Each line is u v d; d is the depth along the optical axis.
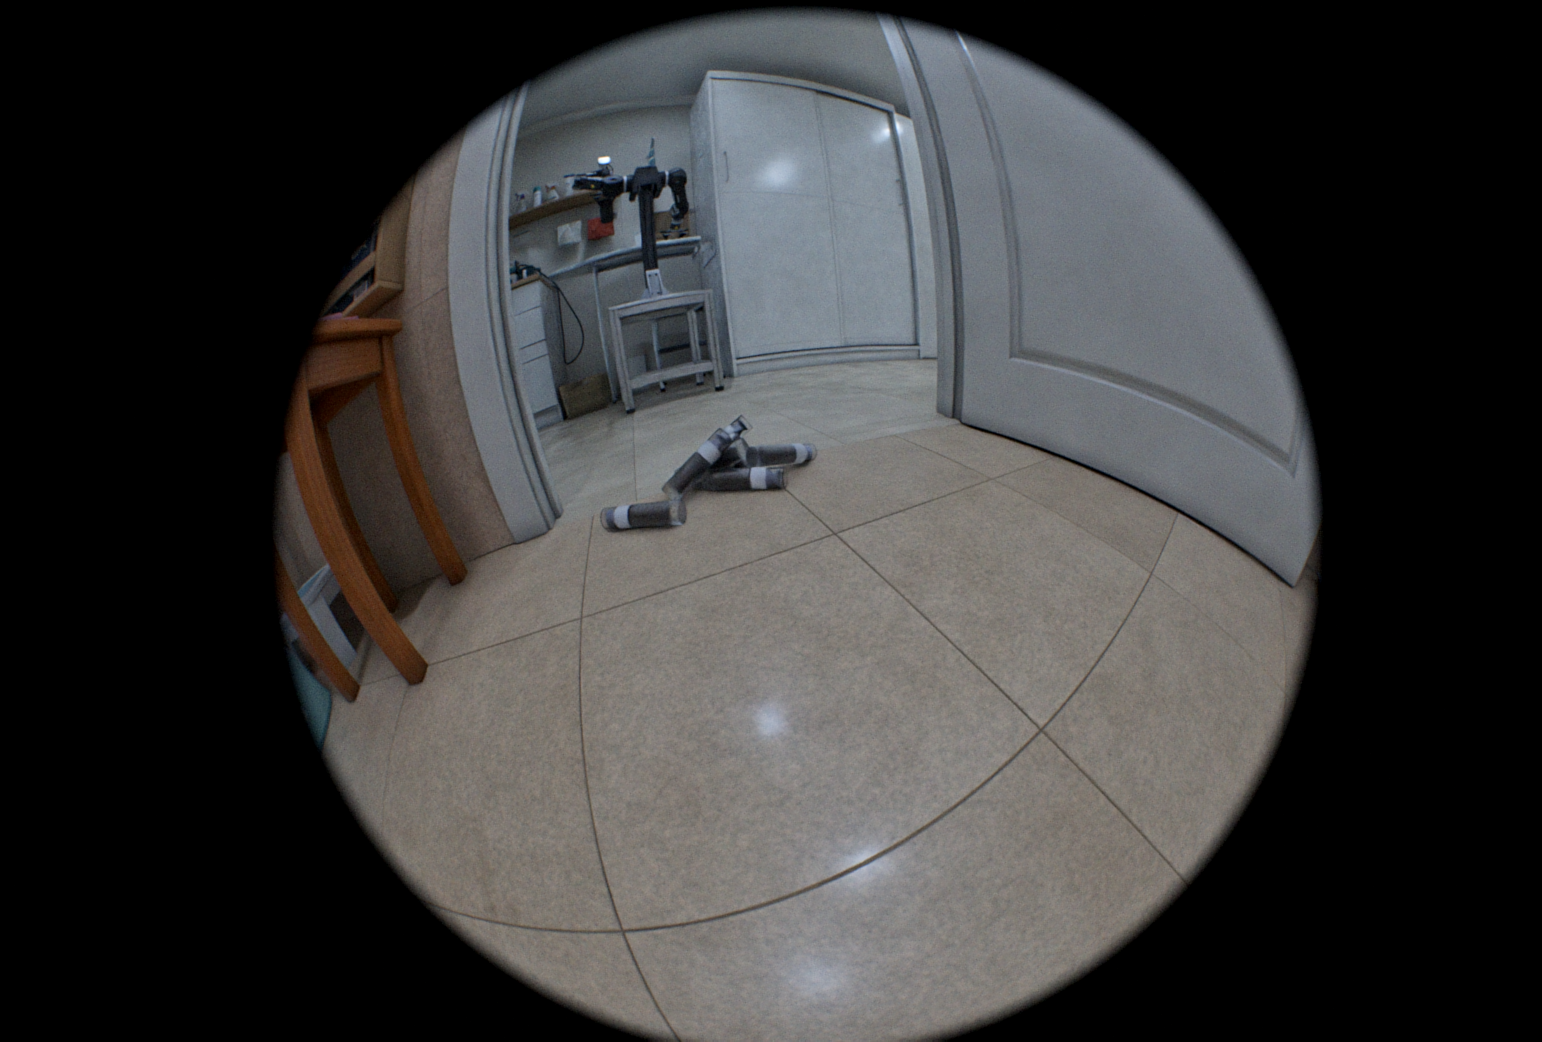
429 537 0.320
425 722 0.168
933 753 0.183
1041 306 0.462
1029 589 0.294
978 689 0.217
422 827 0.076
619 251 1.261
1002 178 0.346
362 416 0.206
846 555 0.372
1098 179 0.188
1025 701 0.199
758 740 0.206
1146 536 0.330
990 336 0.590
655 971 0.060
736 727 0.215
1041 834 0.114
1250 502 0.205
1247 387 0.152
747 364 1.830
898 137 1.240
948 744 0.186
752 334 1.751
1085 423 0.494
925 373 1.574
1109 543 0.332
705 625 0.302
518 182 0.855
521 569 0.398
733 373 1.819
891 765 0.181
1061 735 0.167
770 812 0.162
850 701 0.227
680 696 0.238
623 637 0.291
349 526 0.210
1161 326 0.271
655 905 0.102
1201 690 0.132
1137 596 0.250
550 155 0.839
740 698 0.236
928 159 0.446
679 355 2.126
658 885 0.114
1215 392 0.223
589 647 0.280
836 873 0.125
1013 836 0.120
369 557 0.260
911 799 0.159
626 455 0.778
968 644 0.254
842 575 0.345
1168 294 0.224
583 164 1.027
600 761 0.185
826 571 0.353
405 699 0.180
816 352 1.940
